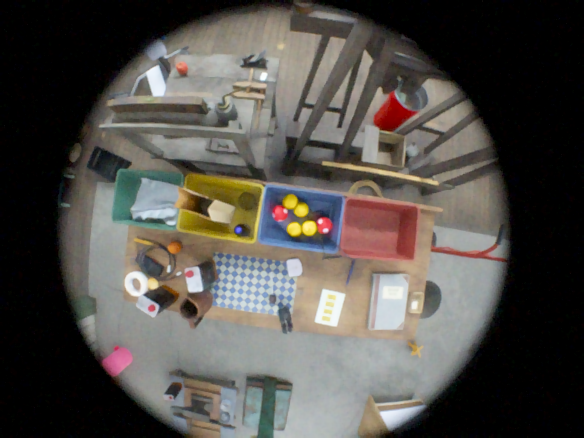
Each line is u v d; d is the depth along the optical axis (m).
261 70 1.109
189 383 1.774
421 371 1.889
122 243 1.889
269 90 1.109
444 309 1.889
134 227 1.029
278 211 0.947
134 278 1.029
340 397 1.889
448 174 1.889
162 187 1.016
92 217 1.888
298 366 1.889
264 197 0.889
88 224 1.888
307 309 1.029
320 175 1.889
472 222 1.889
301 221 1.024
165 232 1.029
